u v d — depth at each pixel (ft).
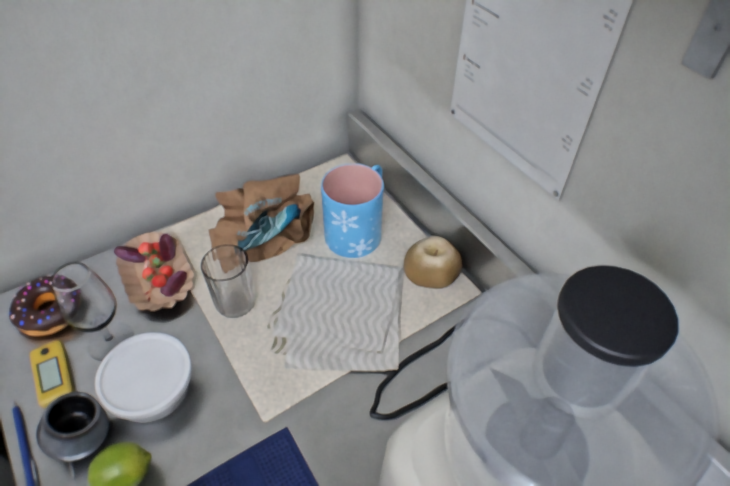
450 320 2.780
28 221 2.757
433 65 2.667
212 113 2.947
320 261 2.970
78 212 2.880
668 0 1.603
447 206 2.890
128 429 2.402
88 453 2.256
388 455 1.846
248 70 2.902
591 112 1.988
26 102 2.397
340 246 2.968
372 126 3.325
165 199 3.135
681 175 1.796
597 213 2.169
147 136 2.822
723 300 1.854
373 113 3.365
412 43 2.738
